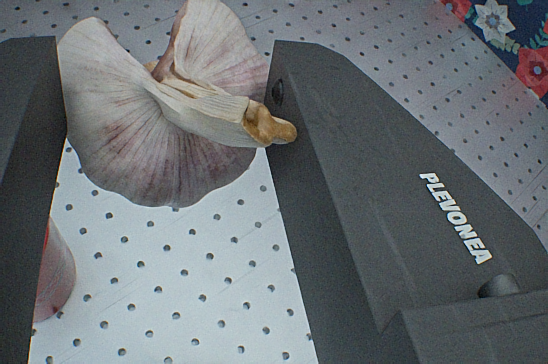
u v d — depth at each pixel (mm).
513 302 52
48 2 462
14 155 65
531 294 53
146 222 380
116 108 99
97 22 101
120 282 353
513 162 508
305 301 82
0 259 57
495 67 578
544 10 502
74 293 340
